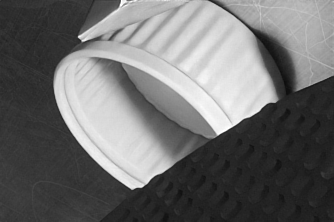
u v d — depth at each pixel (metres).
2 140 0.655
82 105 0.456
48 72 0.543
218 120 0.381
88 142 0.462
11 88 0.586
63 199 0.669
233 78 0.394
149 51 0.387
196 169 0.126
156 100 0.482
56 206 0.686
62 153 0.613
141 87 0.481
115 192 0.610
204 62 0.389
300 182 0.101
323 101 0.114
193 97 0.377
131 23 0.363
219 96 0.387
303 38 0.393
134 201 0.132
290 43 0.400
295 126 0.115
